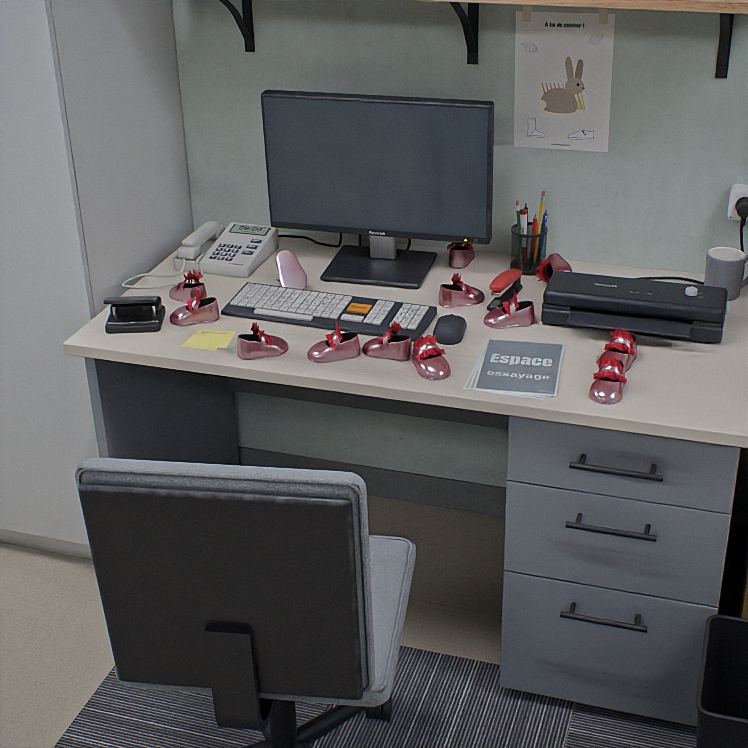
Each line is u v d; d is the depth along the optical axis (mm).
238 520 1721
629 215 2703
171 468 1732
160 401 2822
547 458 2266
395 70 2719
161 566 1791
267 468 1724
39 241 2589
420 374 2302
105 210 2640
